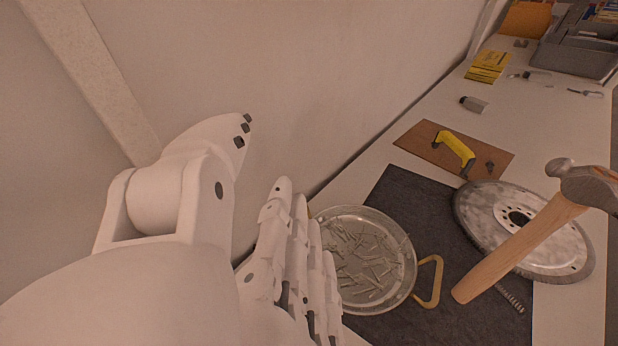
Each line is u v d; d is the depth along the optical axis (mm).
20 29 178
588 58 1069
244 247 546
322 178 688
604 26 1336
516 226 547
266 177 487
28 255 246
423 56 852
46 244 254
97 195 269
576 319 435
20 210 225
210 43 285
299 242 127
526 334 417
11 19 173
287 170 533
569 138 800
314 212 615
